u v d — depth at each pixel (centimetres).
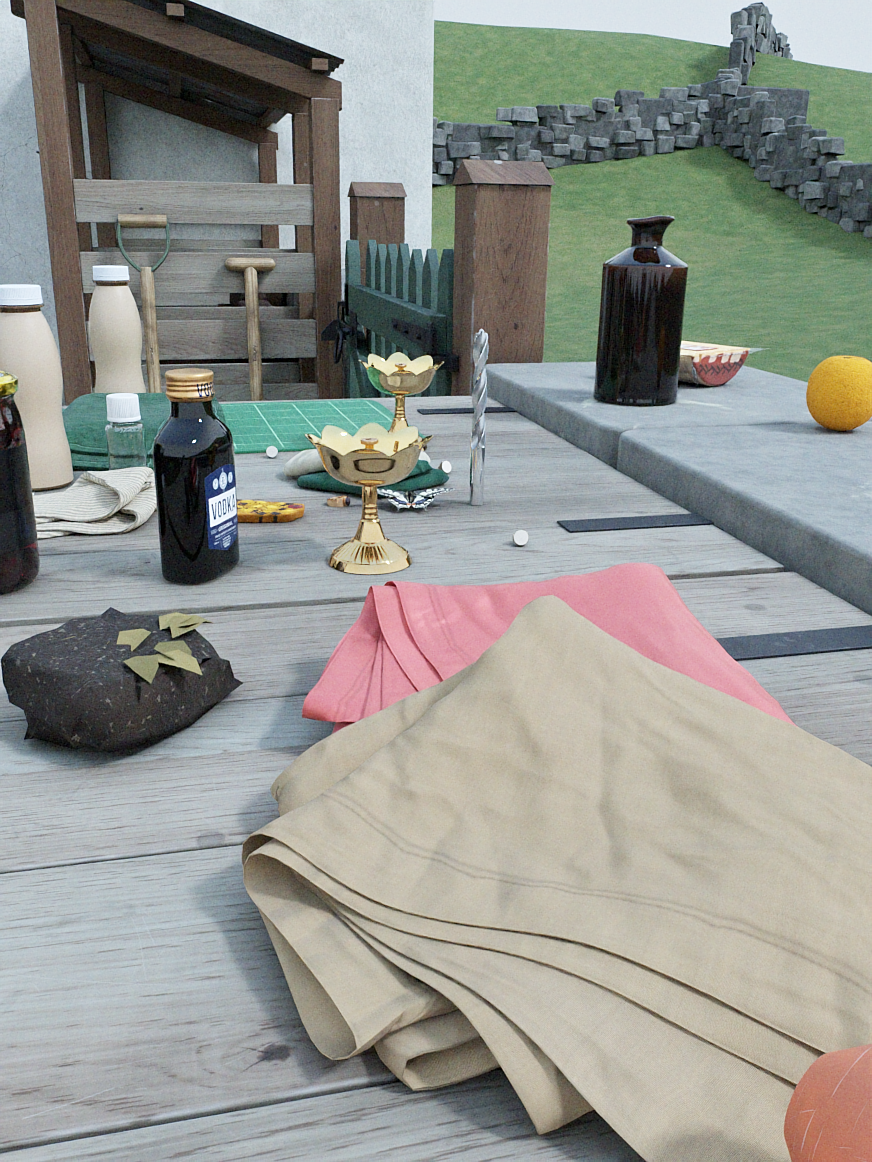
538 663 41.2
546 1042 28.1
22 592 67.4
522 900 34.0
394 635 52.0
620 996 29.7
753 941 31.6
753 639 61.2
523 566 74.2
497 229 153.0
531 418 133.2
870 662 58.8
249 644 59.8
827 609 66.8
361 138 432.5
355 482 70.1
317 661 57.7
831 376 106.3
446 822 37.6
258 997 32.7
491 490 94.9
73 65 276.3
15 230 412.7
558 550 77.9
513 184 151.6
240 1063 30.2
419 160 441.0
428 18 423.3
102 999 32.5
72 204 250.7
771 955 31.2
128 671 47.4
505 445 114.1
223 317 309.5
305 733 49.6
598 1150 27.5
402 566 73.0
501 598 53.9
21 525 66.2
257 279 267.3
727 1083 28.2
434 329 167.7
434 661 49.8
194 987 33.1
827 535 73.2
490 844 36.9
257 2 406.5
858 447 101.9
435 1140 27.7
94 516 80.7
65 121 244.5
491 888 34.8
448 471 100.6
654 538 81.3
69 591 67.8
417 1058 30.1
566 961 30.6
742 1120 27.5
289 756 47.5
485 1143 27.7
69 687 45.7
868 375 105.6
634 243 120.4
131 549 76.6
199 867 39.2
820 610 66.6
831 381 106.2
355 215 250.7
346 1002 30.0
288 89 254.9
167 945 35.0
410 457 70.0
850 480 88.6
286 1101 29.2
